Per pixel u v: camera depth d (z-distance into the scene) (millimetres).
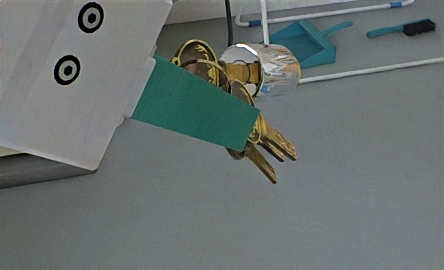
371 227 1995
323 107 2462
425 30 2884
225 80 357
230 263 1880
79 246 1922
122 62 208
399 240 1956
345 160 2231
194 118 286
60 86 195
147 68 219
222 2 2941
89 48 198
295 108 2455
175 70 261
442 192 2117
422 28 2874
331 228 1990
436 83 2594
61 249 1912
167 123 271
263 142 375
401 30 2886
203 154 2246
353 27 2924
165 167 2192
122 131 2336
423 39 2852
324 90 2547
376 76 2626
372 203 2074
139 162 2210
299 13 3016
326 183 2142
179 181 2141
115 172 2170
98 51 201
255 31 2886
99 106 208
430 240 1958
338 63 2696
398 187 2132
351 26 2931
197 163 2210
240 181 2144
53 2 184
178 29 2890
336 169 2195
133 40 208
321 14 2976
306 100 2495
